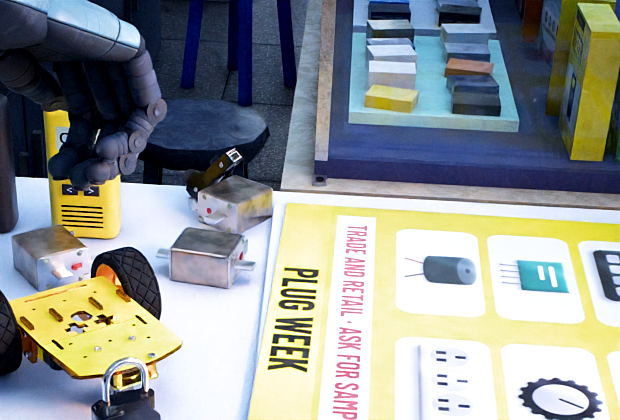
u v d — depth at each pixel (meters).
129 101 0.715
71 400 0.891
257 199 1.121
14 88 0.716
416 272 1.058
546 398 0.904
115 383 0.844
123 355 0.853
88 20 0.649
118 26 0.667
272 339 0.958
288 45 4.133
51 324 0.884
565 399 0.904
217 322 0.989
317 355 0.942
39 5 0.628
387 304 1.011
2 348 0.876
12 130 2.533
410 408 0.887
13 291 1.018
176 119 2.707
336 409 0.882
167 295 1.022
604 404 0.901
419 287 1.036
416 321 0.990
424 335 0.972
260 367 0.925
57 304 0.907
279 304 1.004
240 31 3.956
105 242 1.097
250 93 4.046
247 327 0.985
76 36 0.646
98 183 0.712
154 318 0.896
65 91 0.736
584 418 0.885
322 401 0.890
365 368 0.929
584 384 0.922
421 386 0.911
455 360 0.943
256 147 2.638
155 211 1.152
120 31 0.667
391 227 1.128
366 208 1.160
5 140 1.060
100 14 0.659
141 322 0.891
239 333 0.976
